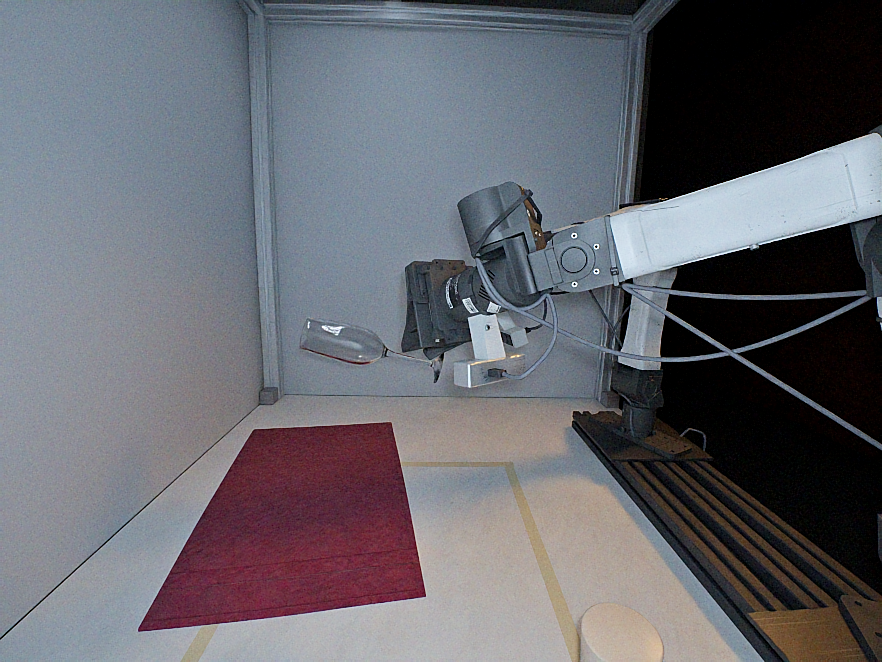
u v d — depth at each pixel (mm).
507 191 381
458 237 1055
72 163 467
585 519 610
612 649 290
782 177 281
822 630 366
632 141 991
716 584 463
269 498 636
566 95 999
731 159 3612
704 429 2781
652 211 321
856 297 2487
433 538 562
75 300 478
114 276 541
